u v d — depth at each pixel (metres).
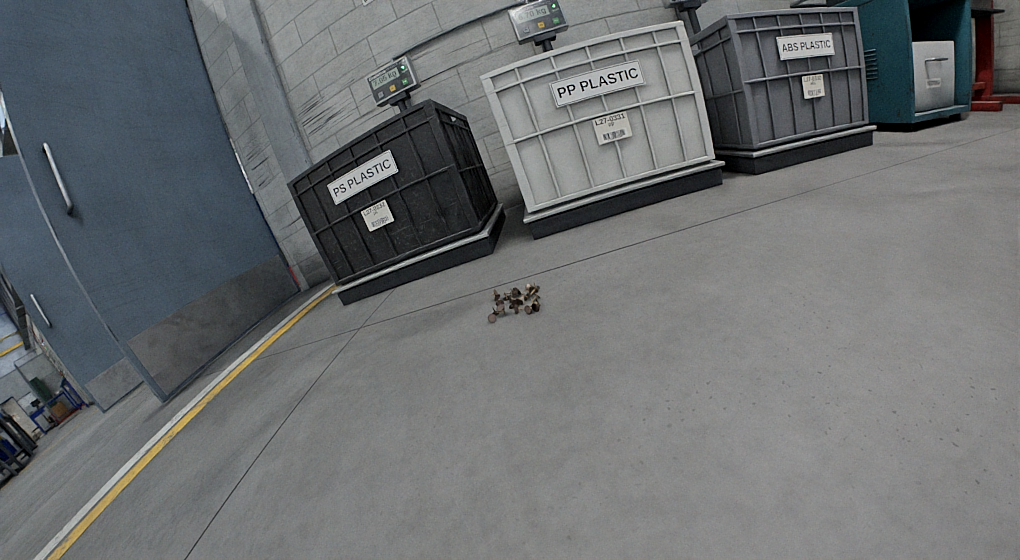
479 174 1.074
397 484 0.256
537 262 0.689
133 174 0.773
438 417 0.336
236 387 0.654
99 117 0.585
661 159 0.750
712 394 0.230
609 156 0.760
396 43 1.202
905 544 0.063
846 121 0.611
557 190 0.803
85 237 0.555
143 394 1.184
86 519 0.223
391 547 0.192
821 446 0.141
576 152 0.762
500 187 1.518
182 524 0.226
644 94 0.679
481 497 0.223
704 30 0.661
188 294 1.015
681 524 0.149
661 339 0.323
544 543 0.171
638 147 0.742
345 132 1.405
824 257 0.307
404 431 0.329
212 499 0.269
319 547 0.197
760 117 0.661
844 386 0.164
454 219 0.860
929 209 0.257
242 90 1.264
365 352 0.573
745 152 0.735
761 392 0.206
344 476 0.280
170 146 0.972
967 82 0.413
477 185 1.020
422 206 0.846
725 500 0.149
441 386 0.391
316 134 1.406
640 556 0.141
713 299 0.344
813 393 0.177
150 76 0.813
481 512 0.209
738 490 0.150
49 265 0.970
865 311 0.206
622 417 0.252
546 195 0.818
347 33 1.165
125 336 0.671
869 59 0.619
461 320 0.556
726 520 0.137
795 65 0.573
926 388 0.116
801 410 0.172
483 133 1.402
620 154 0.749
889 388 0.137
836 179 0.496
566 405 0.291
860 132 0.595
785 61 0.574
